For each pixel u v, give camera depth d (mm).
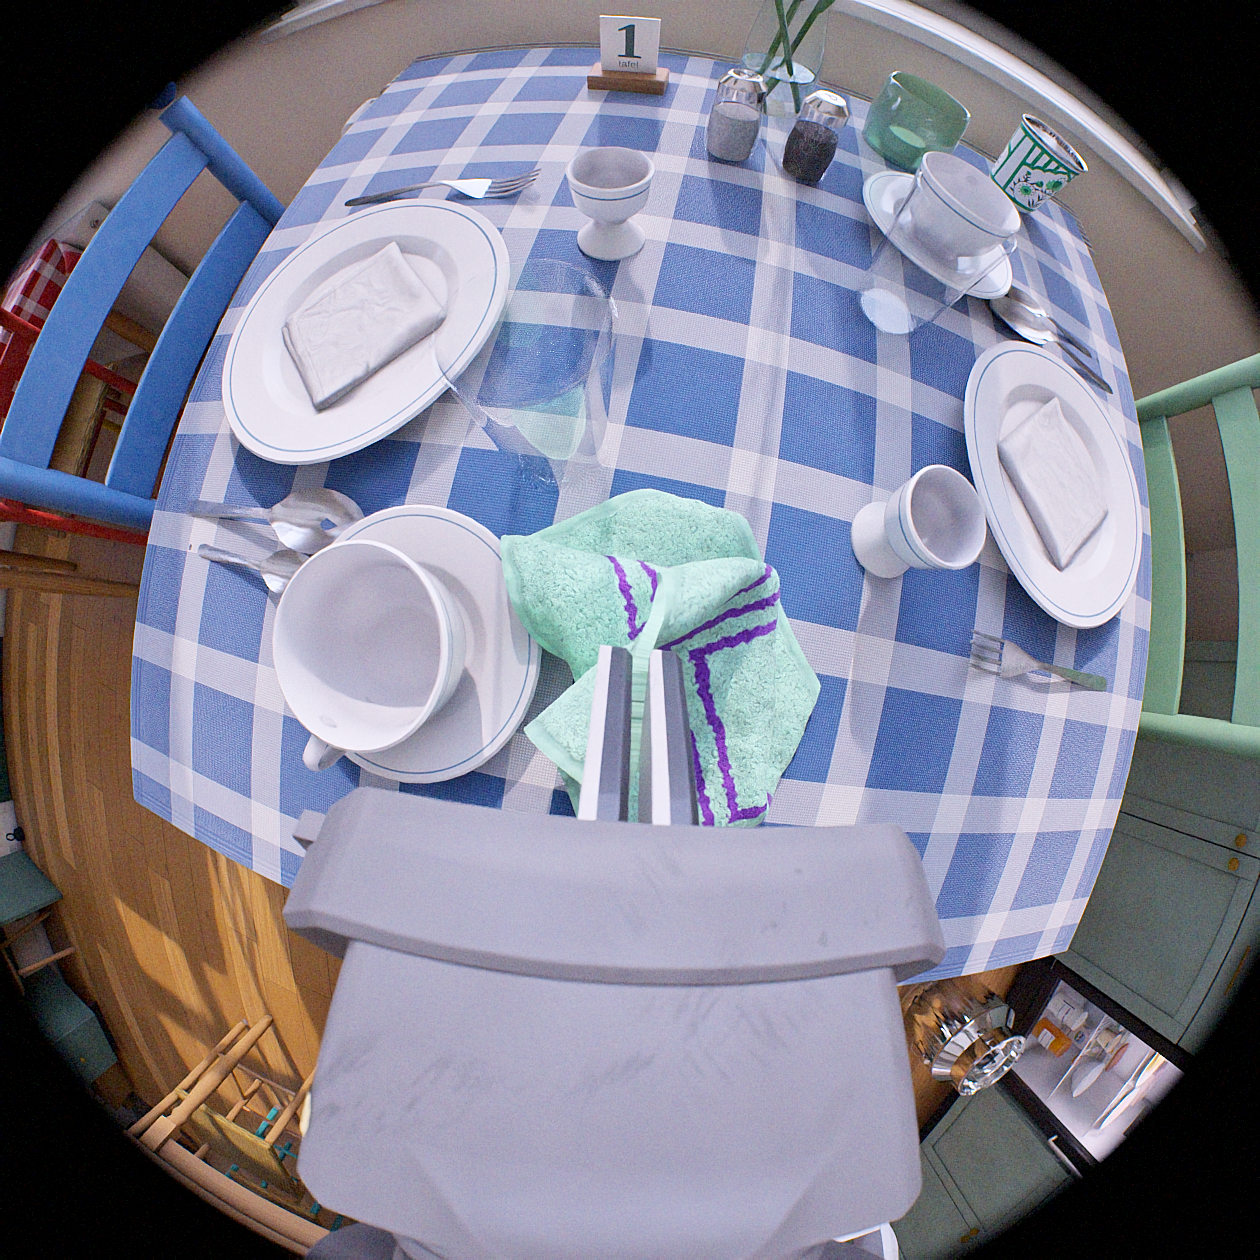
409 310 225
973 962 231
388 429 212
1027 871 234
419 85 236
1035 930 233
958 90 216
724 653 199
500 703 216
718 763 208
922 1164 788
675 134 239
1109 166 182
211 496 229
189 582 228
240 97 241
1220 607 796
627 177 196
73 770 946
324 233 215
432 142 235
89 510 219
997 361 221
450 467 233
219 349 229
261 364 219
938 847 233
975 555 176
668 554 228
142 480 272
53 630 951
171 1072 920
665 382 235
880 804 233
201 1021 939
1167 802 661
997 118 226
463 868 58
